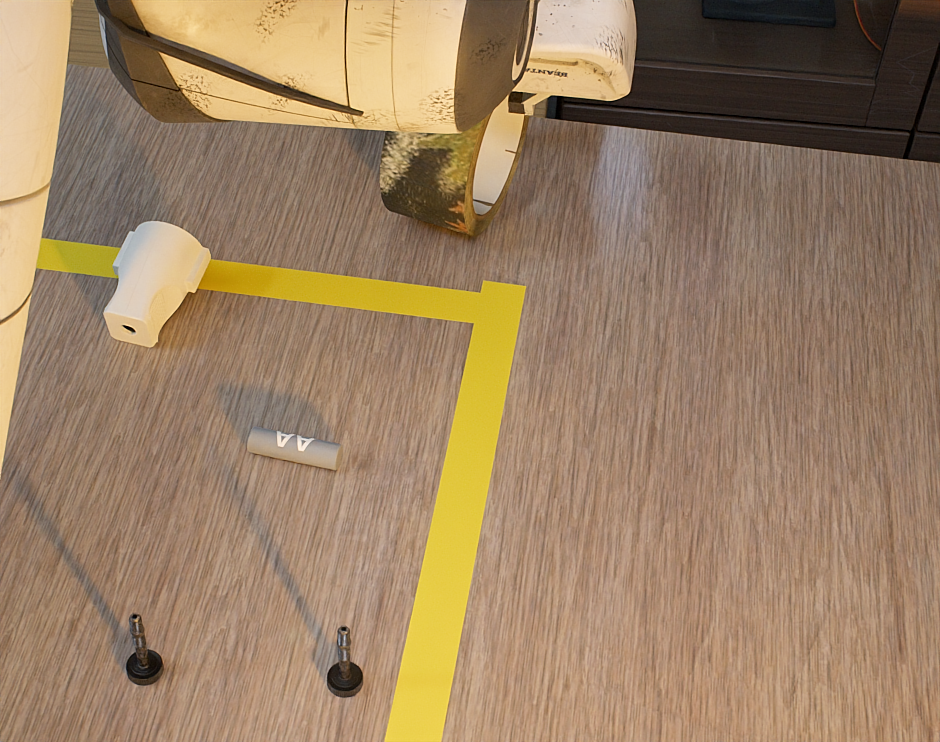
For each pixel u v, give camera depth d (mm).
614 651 786
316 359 913
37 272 953
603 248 985
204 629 786
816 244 994
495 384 904
